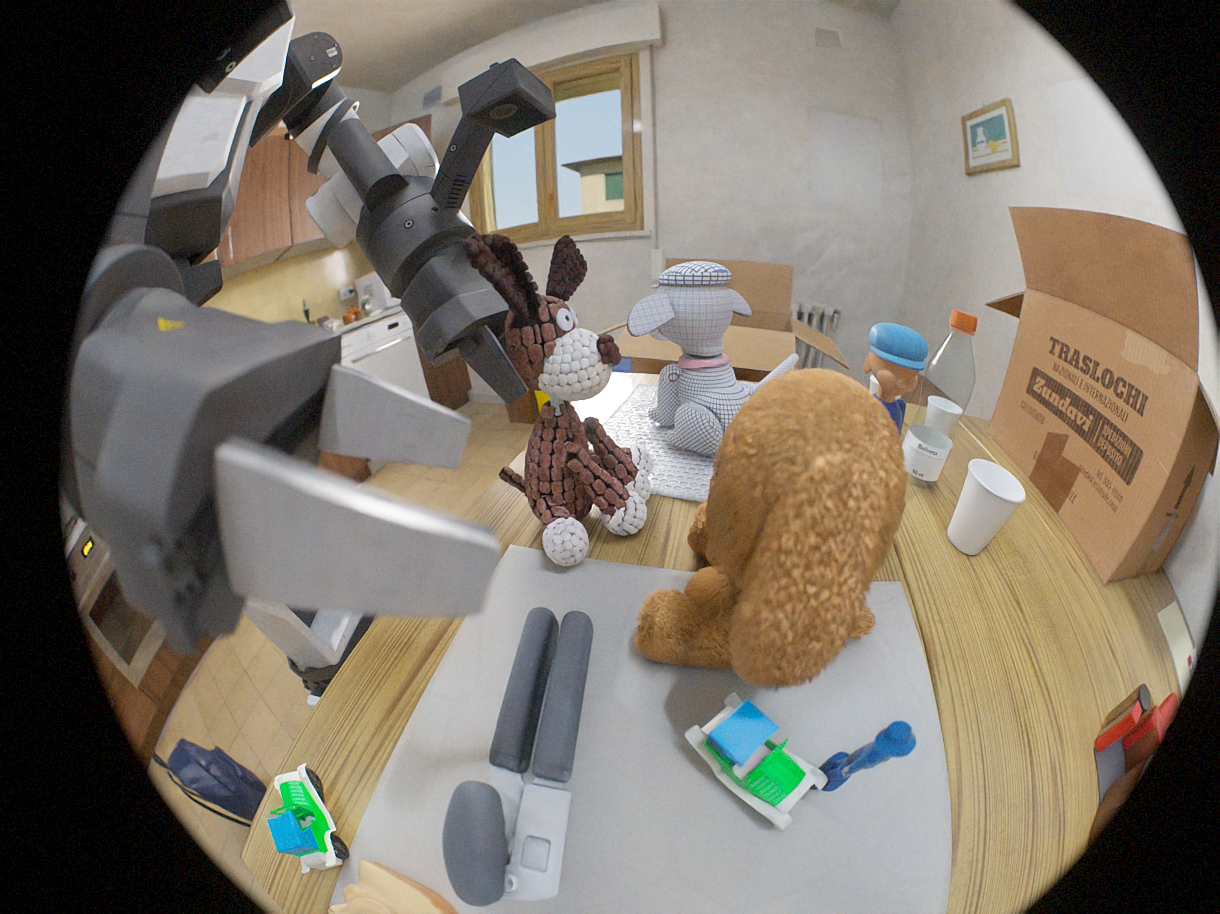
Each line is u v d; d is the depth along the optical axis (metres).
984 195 0.608
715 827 0.117
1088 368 0.198
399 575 0.055
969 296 0.876
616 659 0.214
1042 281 0.258
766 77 1.006
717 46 0.941
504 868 0.076
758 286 1.043
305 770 0.090
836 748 0.145
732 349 0.777
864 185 1.218
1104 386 0.169
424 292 0.199
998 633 0.174
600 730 0.171
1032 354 0.325
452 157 0.167
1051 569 0.203
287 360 0.053
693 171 1.428
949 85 0.453
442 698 0.178
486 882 0.061
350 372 0.093
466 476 1.715
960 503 0.259
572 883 0.088
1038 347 0.307
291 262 1.165
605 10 0.846
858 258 1.450
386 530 0.051
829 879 0.074
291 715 0.542
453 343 0.228
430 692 0.181
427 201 0.183
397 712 0.162
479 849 0.073
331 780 0.101
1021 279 0.563
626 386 0.634
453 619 0.235
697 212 1.553
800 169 1.280
